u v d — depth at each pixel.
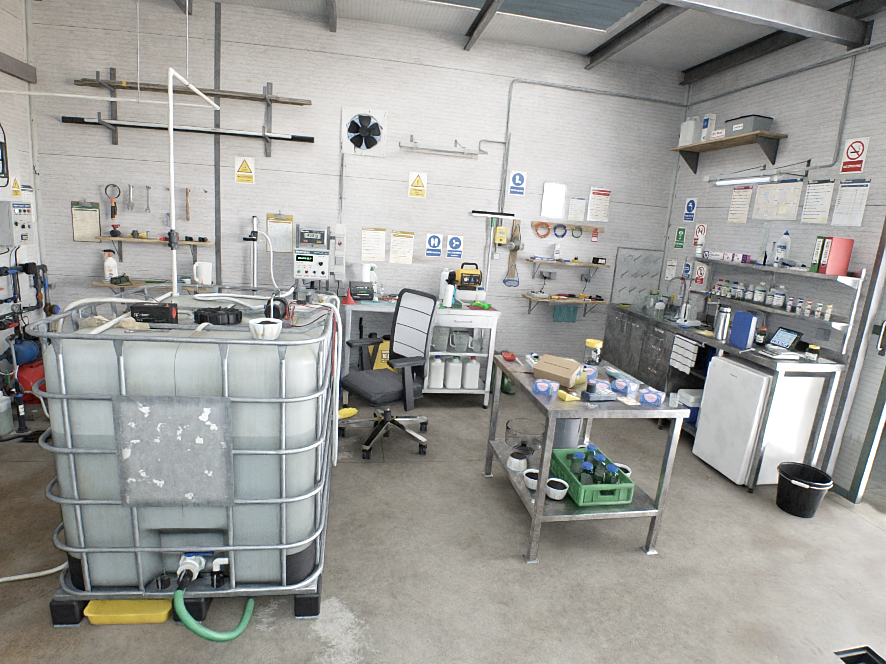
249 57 3.910
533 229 4.659
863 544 2.610
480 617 1.965
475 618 1.958
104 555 1.706
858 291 2.922
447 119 4.294
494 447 2.973
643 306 4.995
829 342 3.144
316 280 4.416
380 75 4.116
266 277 4.333
